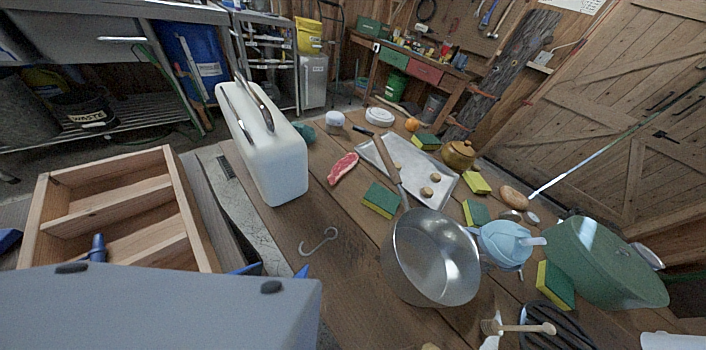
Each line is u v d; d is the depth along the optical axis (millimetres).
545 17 1051
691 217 1179
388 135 605
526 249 242
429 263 298
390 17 2224
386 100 2417
